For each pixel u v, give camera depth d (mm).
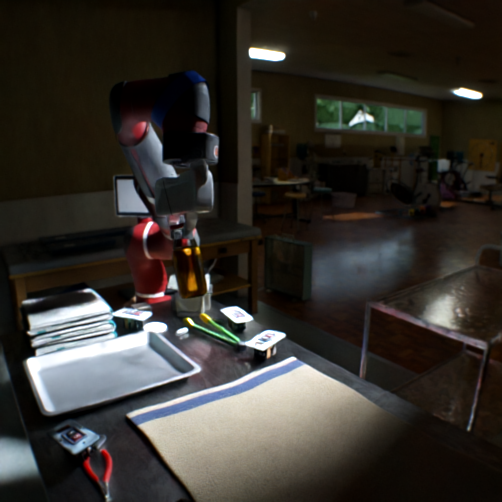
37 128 2997
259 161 9964
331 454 718
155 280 1721
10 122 2872
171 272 3906
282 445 746
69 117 3120
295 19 5324
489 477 623
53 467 674
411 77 9542
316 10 4900
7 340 1150
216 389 928
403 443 735
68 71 3035
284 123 10174
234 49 3538
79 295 1234
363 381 967
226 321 1317
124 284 3577
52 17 2865
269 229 7159
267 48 7140
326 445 743
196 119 788
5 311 3102
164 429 787
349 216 8419
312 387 938
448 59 7262
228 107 3738
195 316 1350
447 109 13849
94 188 3355
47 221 3177
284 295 4091
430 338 3117
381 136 12314
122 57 3252
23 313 1135
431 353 2884
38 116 2982
